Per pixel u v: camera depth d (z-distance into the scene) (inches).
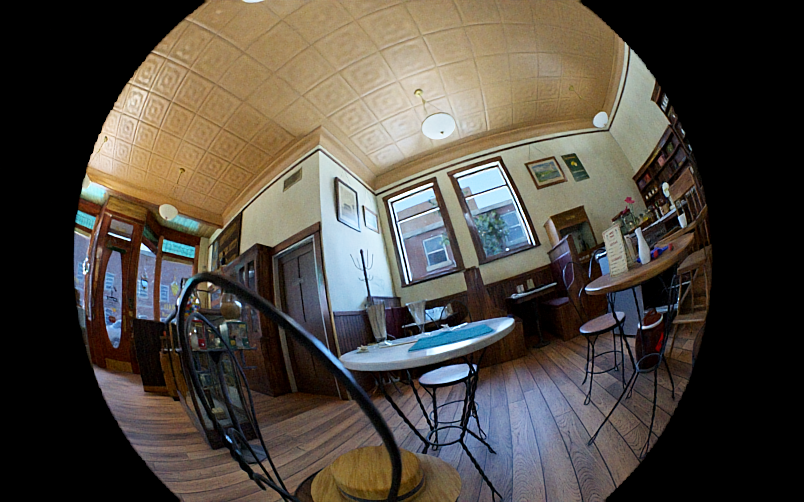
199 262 168.21
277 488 3.54
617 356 31.71
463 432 20.86
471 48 66.25
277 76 66.53
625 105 47.27
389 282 158.04
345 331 95.49
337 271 104.64
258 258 109.25
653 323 16.88
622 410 12.59
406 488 8.26
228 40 28.95
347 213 128.35
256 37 36.95
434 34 58.73
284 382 96.62
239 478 16.24
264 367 90.32
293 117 98.10
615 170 93.98
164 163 70.73
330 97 92.15
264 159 121.95
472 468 23.41
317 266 98.69
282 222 118.27
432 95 102.91
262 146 109.96
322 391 91.56
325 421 58.15
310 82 78.36
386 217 176.19
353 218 133.84
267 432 44.30
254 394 86.72
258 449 30.68
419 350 20.37
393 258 167.57
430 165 166.31
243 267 122.28
